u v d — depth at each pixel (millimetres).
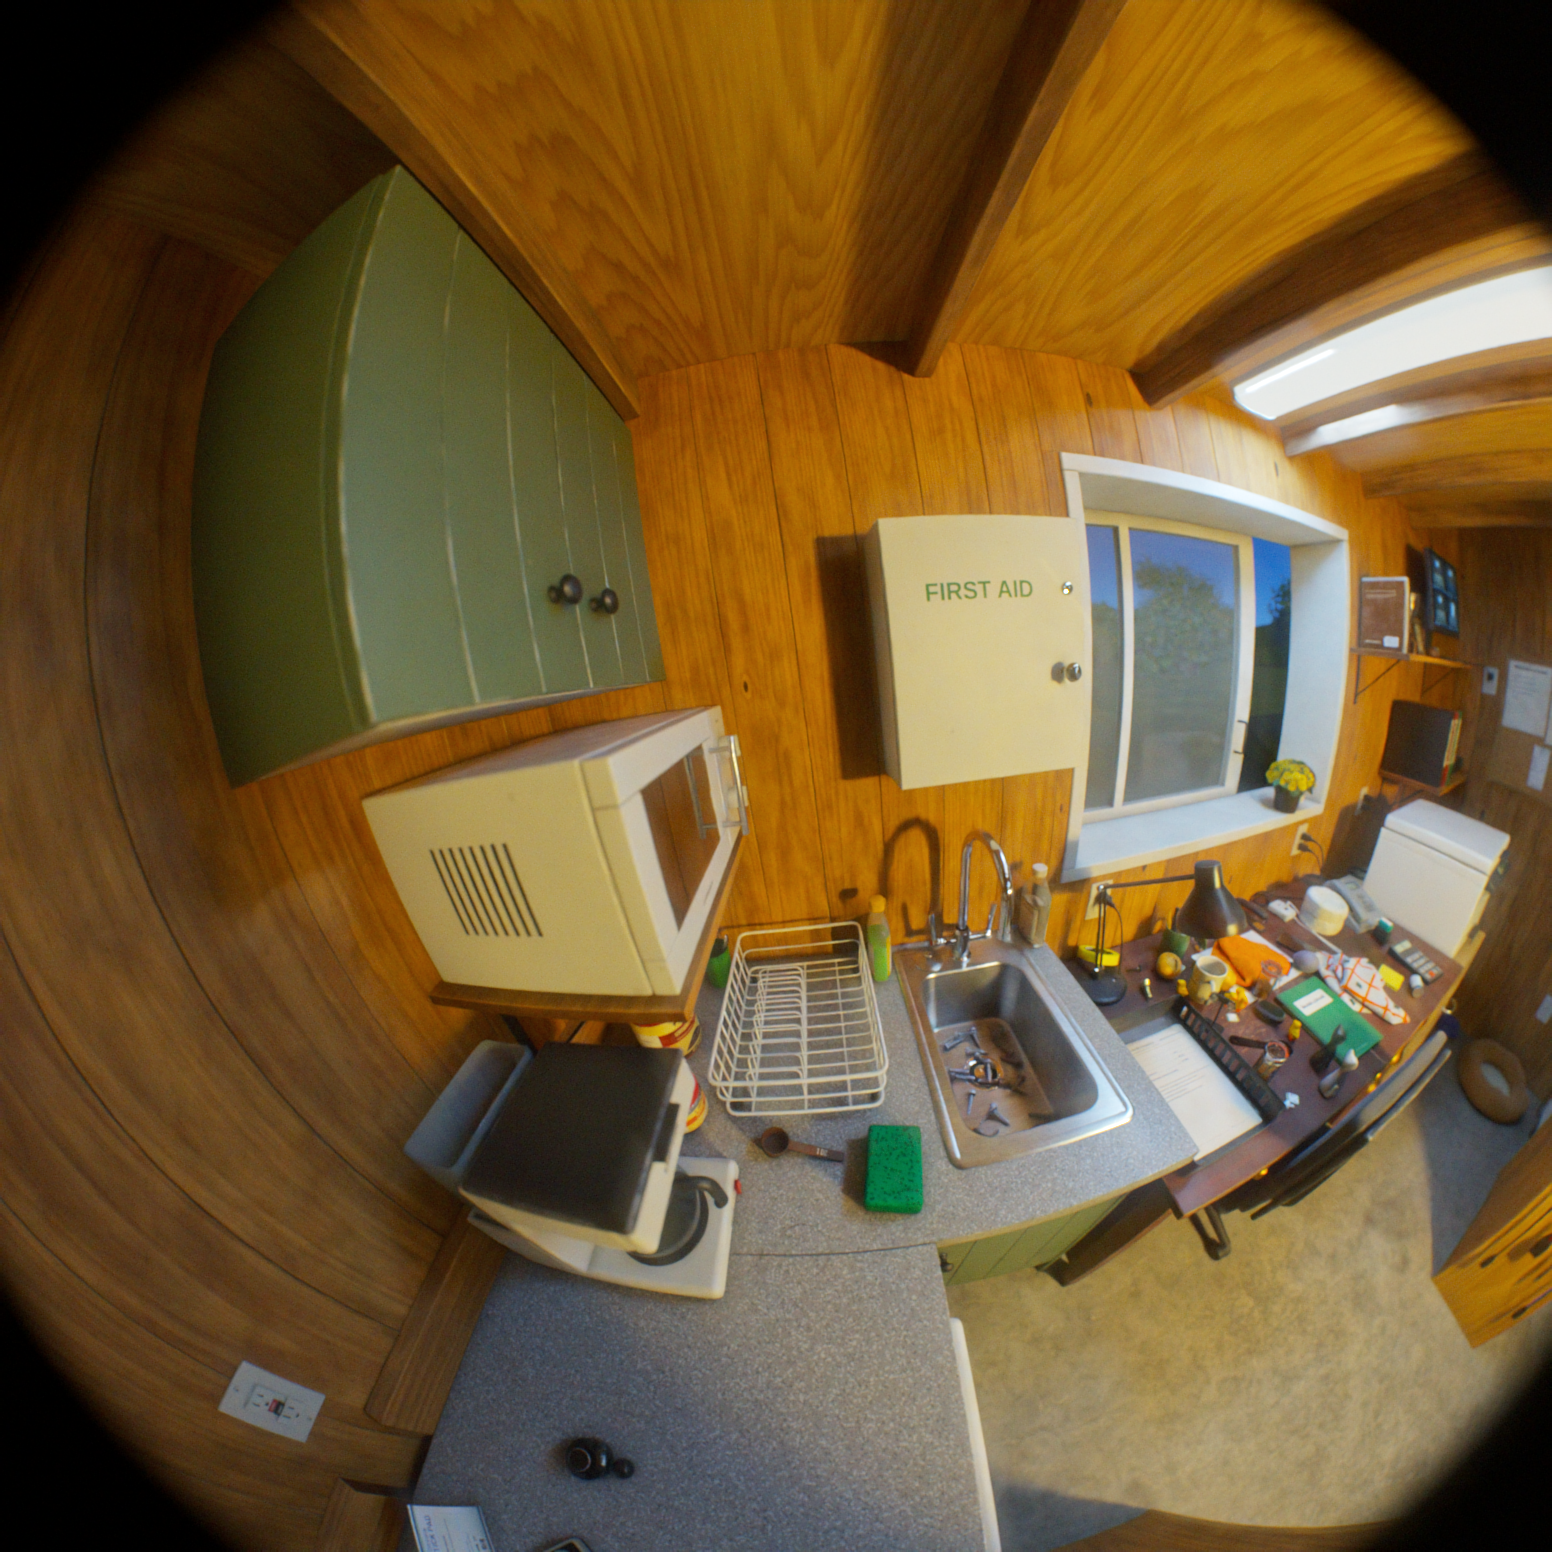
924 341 455
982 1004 828
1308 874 874
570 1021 674
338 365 94
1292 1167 283
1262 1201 314
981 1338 506
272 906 217
